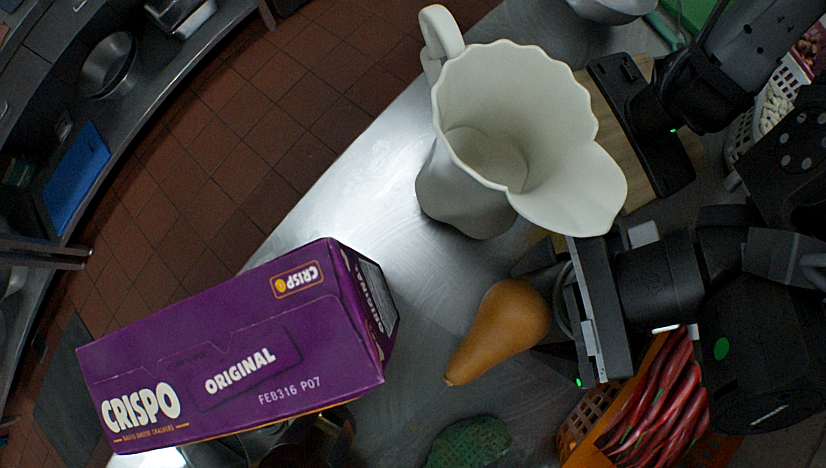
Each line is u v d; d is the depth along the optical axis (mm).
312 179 1226
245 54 1300
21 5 422
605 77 341
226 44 1310
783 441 195
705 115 225
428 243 342
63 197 985
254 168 1233
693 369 261
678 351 265
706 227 156
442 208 273
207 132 1254
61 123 1011
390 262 340
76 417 1086
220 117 1262
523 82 203
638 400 272
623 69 338
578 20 378
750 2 141
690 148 341
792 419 83
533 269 248
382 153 353
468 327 332
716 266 140
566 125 194
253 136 1250
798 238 81
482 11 1322
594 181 164
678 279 155
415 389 324
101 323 1155
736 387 106
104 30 1004
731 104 203
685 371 276
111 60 1016
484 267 339
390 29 1306
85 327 1146
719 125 222
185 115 1266
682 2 372
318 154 1238
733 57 171
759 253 102
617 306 180
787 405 79
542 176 222
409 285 337
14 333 945
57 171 1000
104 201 1224
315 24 1314
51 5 468
